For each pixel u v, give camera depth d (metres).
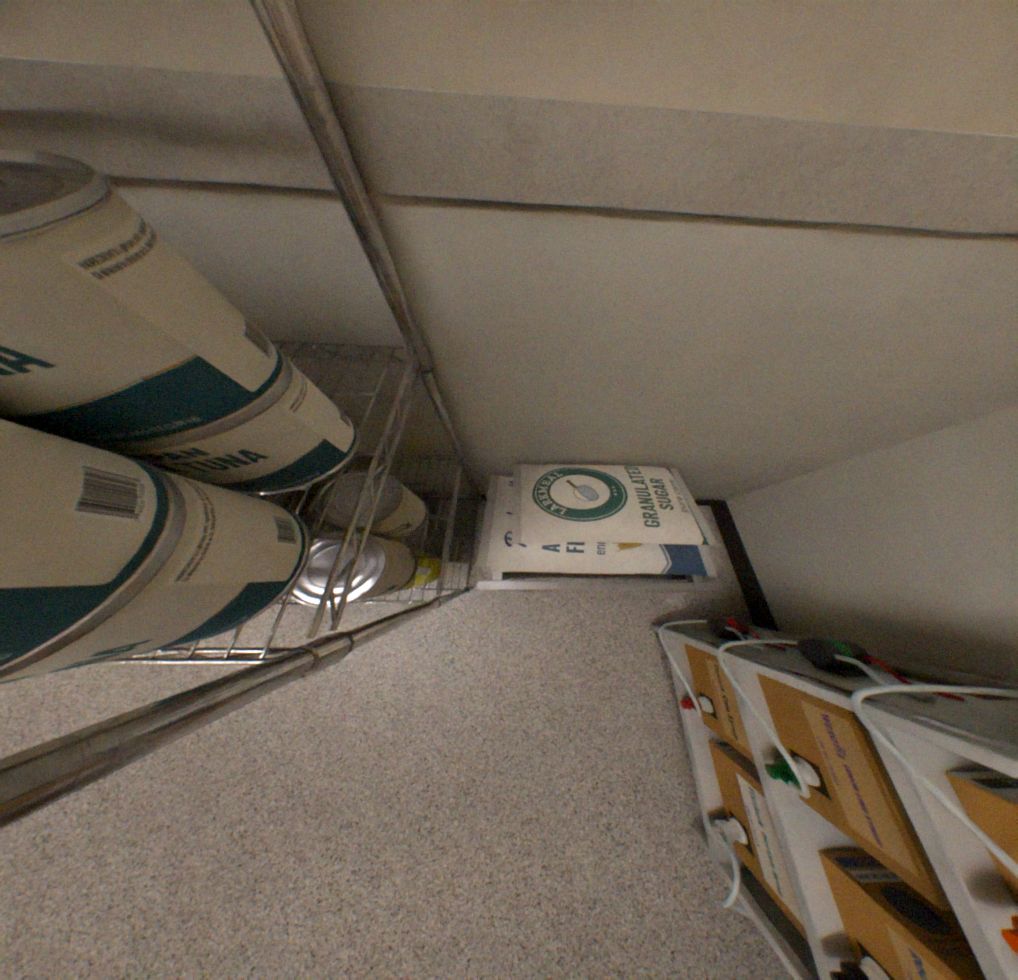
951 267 0.306
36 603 0.102
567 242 0.287
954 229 0.268
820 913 0.491
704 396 0.533
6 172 0.121
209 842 0.751
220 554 0.164
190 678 0.929
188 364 0.146
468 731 0.893
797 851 0.527
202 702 0.127
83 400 0.132
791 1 0.165
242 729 0.870
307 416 0.226
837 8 0.167
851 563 0.798
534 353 0.434
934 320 0.369
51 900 0.692
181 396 0.152
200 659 0.197
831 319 0.370
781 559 1.003
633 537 0.660
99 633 0.126
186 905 0.697
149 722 0.109
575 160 0.227
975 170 0.229
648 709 0.943
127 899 0.698
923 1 0.165
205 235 0.286
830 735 0.514
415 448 0.779
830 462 0.835
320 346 0.385
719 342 0.409
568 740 0.892
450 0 0.166
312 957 0.667
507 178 0.237
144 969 0.649
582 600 1.114
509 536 0.757
